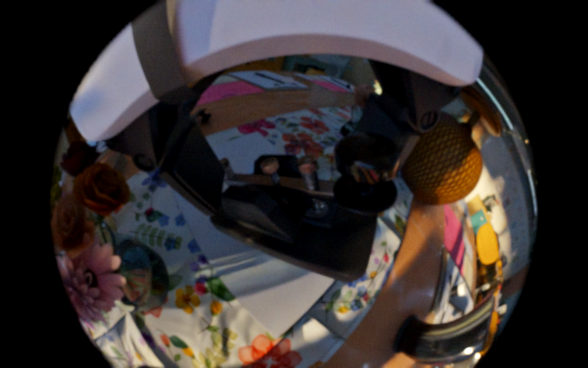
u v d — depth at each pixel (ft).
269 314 0.381
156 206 0.463
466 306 0.493
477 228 4.843
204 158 0.206
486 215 4.025
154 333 0.217
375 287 0.519
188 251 0.428
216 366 0.238
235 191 0.258
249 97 1.160
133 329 0.172
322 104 1.458
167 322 0.268
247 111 0.994
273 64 7.360
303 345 0.353
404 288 0.545
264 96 1.234
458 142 0.467
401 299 0.510
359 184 0.178
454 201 0.672
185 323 0.295
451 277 0.606
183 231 0.457
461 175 0.512
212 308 0.357
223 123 0.849
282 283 0.446
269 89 1.363
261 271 0.451
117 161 0.404
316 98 1.545
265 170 0.244
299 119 1.077
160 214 0.455
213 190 0.229
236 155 0.686
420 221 0.842
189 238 0.452
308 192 0.236
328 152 0.918
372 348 0.367
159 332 0.230
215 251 0.442
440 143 0.567
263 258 0.475
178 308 0.314
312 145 0.915
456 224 1.061
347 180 0.213
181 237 0.444
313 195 0.236
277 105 1.160
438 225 0.905
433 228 0.858
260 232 0.285
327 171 0.813
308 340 0.366
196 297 0.358
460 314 0.431
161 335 0.227
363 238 0.227
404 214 0.812
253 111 1.010
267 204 0.237
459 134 0.455
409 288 0.549
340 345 0.366
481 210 4.364
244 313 0.378
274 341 0.346
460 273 0.701
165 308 0.294
